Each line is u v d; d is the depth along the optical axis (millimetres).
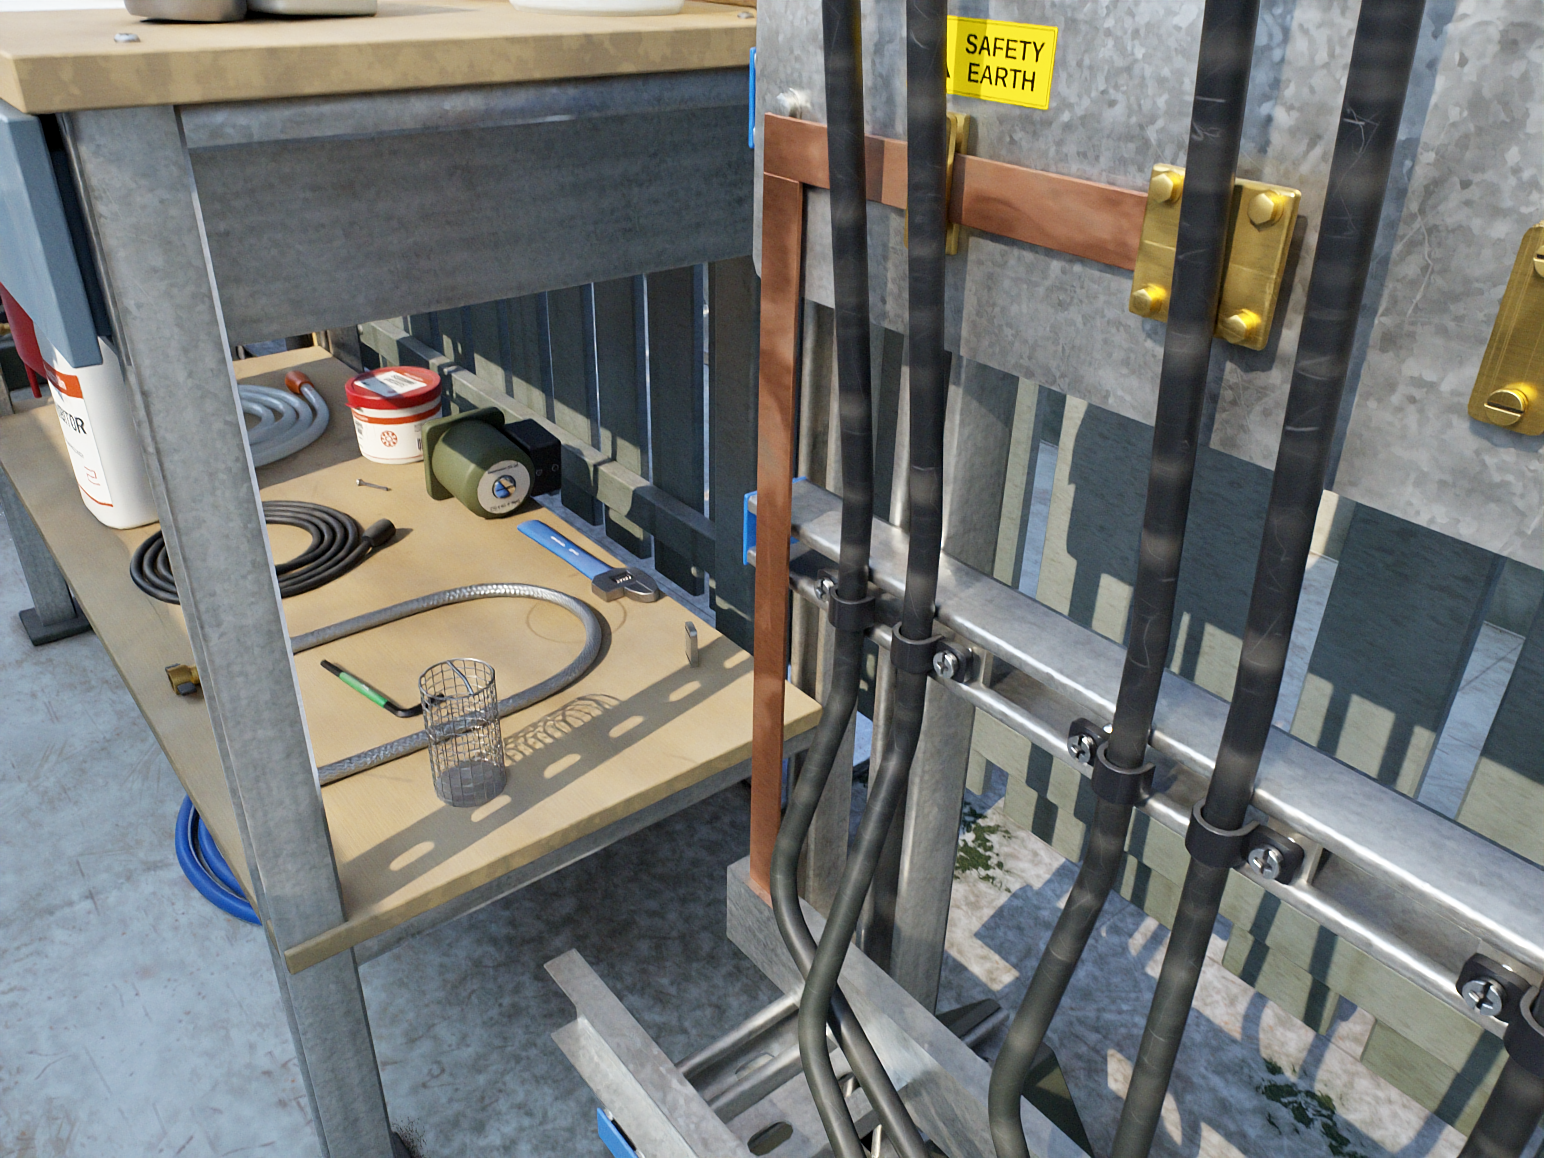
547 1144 941
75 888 1169
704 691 965
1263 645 393
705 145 714
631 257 712
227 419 571
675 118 693
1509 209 313
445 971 1090
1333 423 348
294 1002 740
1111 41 388
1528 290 305
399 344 1942
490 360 1757
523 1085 987
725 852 1235
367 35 550
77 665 1504
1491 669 1575
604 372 1502
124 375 565
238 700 633
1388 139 303
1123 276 411
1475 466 338
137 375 540
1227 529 860
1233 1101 990
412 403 1302
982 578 565
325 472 1314
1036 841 1261
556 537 1173
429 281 638
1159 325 405
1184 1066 1019
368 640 1019
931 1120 645
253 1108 962
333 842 801
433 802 839
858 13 434
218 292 574
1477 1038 789
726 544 1225
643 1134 648
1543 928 376
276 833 681
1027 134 425
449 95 576
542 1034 1032
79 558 1132
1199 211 347
